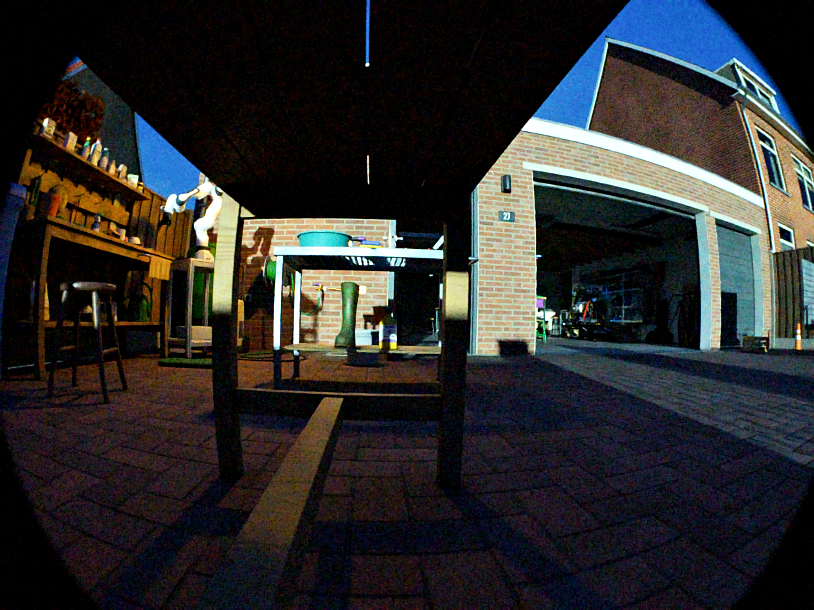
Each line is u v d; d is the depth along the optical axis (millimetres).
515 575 431
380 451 988
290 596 192
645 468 773
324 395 743
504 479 796
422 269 2331
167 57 273
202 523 501
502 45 306
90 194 2029
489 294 4379
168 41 244
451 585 418
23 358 1379
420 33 297
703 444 858
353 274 4226
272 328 4133
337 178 719
